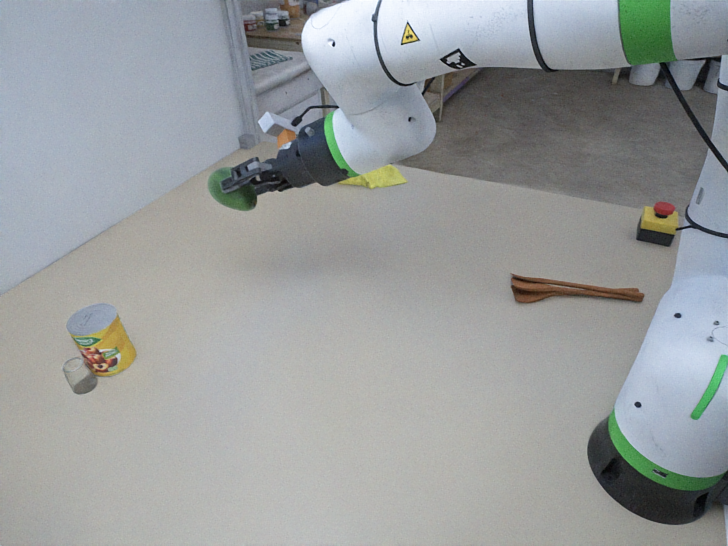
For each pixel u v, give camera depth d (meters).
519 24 0.412
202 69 1.323
